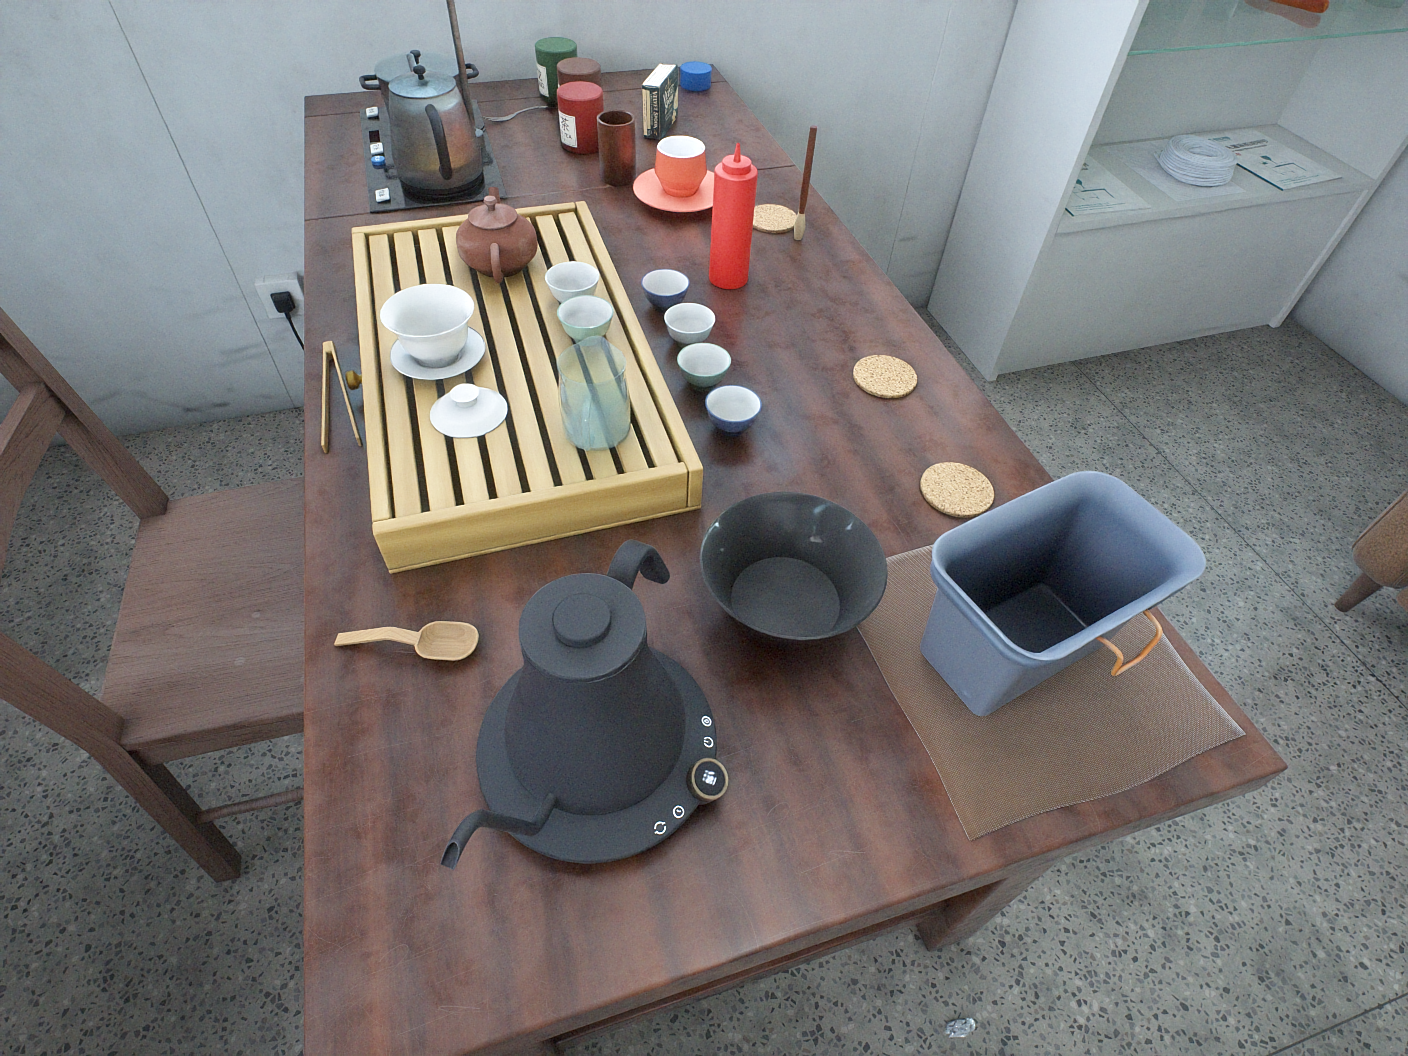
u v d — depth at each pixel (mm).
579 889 599
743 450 912
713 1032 1159
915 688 719
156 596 1067
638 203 1268
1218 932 1275
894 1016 1181
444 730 677
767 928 586
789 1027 1167
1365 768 1469
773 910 595
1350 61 2036
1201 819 1394
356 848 611
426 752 663
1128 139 2129
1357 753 1488
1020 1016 1188
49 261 1572
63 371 1741
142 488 1116
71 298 1635
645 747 572
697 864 614
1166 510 1875
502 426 841
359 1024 538
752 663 731
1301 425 2094
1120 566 714
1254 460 1999
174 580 1085
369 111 1423
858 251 1201
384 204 1227
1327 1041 1183
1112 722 705
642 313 1077
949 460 915
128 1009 1149
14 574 1628
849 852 624
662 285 1094
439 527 752
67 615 1570
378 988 552
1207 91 2092
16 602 1585
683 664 728
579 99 1302
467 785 647
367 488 852
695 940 579
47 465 1826
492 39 1522
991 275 2052
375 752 662
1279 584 1743
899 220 2120
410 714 685
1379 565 1538
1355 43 2017
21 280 1582
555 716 535
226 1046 1125
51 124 1412
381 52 1483
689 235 1212
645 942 577
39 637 1536
